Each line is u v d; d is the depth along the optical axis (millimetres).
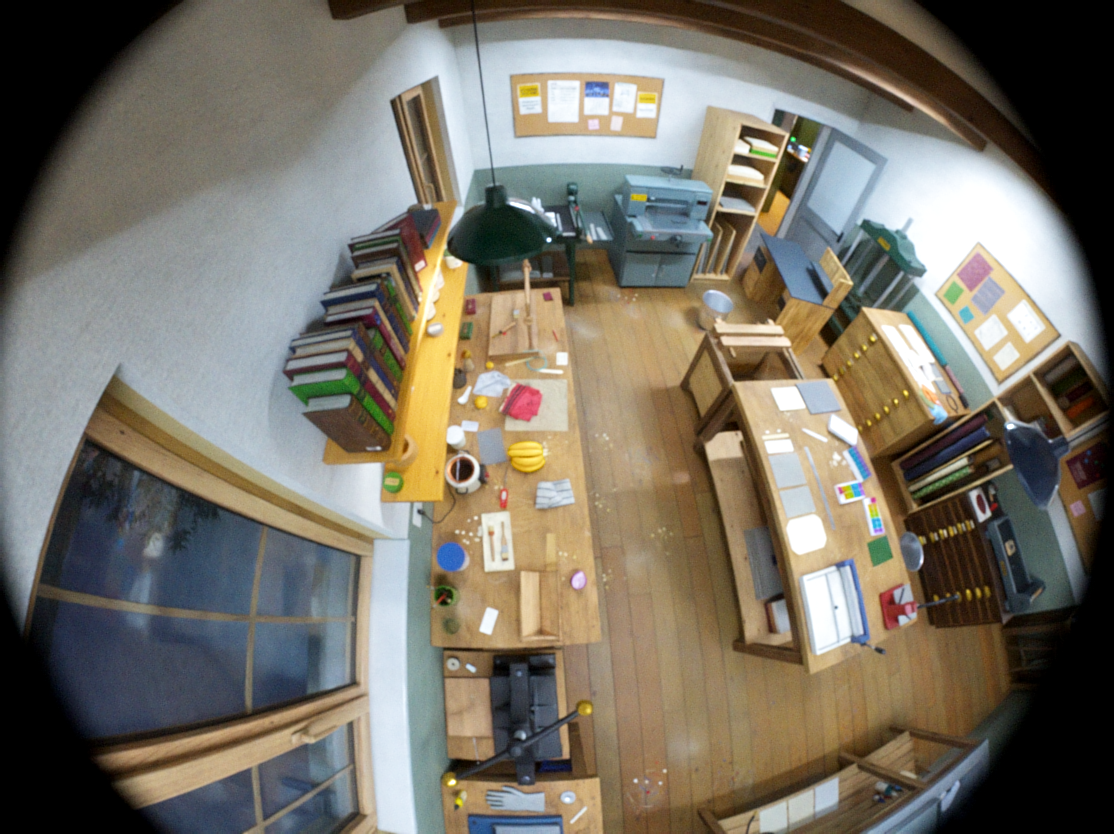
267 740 428
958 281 1649
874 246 2562
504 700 1148
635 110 2504
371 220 996
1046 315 887
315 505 802
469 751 1127
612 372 3051
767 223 4686
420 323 955
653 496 2467
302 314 674
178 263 323
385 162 1046
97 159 143
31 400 124
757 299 3560
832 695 1558
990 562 1184
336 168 735
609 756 1563
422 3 884
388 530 1079
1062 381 805
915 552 1787
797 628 1289
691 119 2541
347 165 790
